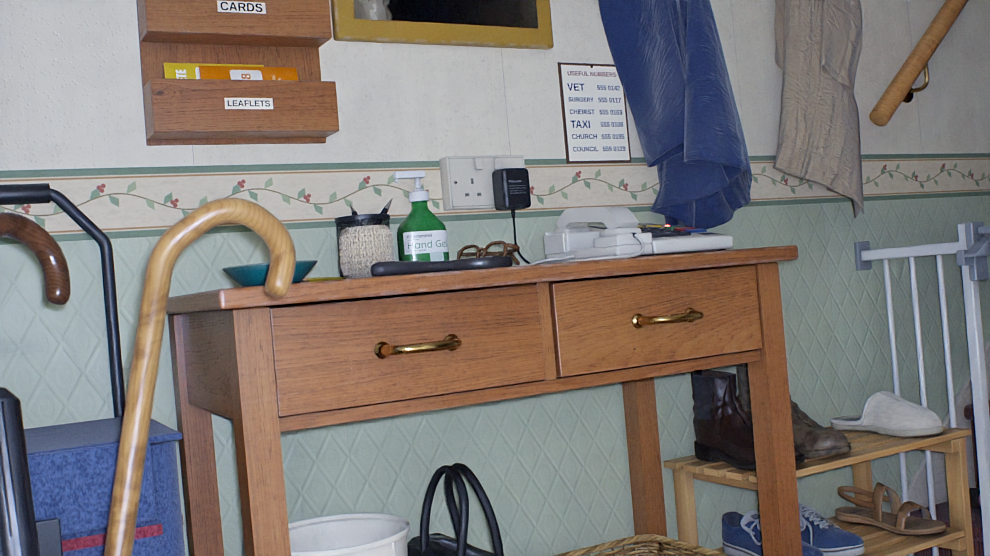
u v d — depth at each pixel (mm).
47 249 974
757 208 1996
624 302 1351
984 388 1890
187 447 1377
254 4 1458
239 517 1477
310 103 1492
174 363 1394
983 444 1887
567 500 1749
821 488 2041
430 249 1546
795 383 2020
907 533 1817
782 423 1472
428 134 1658
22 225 950
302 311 1138
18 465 860
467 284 1208
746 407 1846
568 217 1569
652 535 1669
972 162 2329
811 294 2054
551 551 1728
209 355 1251
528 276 1249
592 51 1825
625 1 1821
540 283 1298
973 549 2014
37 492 1040
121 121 1427
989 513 1884
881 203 2171
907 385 2181
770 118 2026
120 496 842
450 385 1221
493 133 1717
